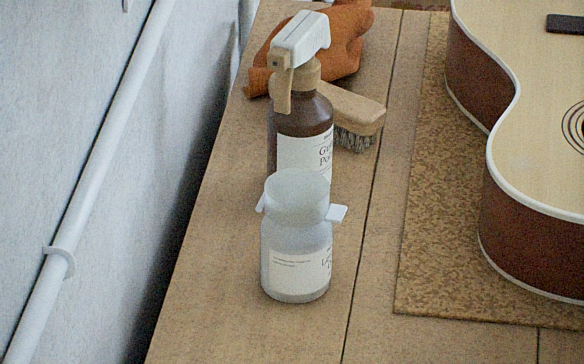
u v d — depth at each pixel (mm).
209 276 1417
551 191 1364
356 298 1397
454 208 1494
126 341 1381
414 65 1699
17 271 1018
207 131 1697
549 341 1357
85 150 1167
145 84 1355
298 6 1793
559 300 1390
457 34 1600
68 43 1089
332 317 1376
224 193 1514
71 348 1183
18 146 993
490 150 1411
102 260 1258
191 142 1606
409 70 1691
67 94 1100
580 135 1432
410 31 1754
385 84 1669
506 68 1522
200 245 1452
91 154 1169
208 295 1397
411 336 1359
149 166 1407
